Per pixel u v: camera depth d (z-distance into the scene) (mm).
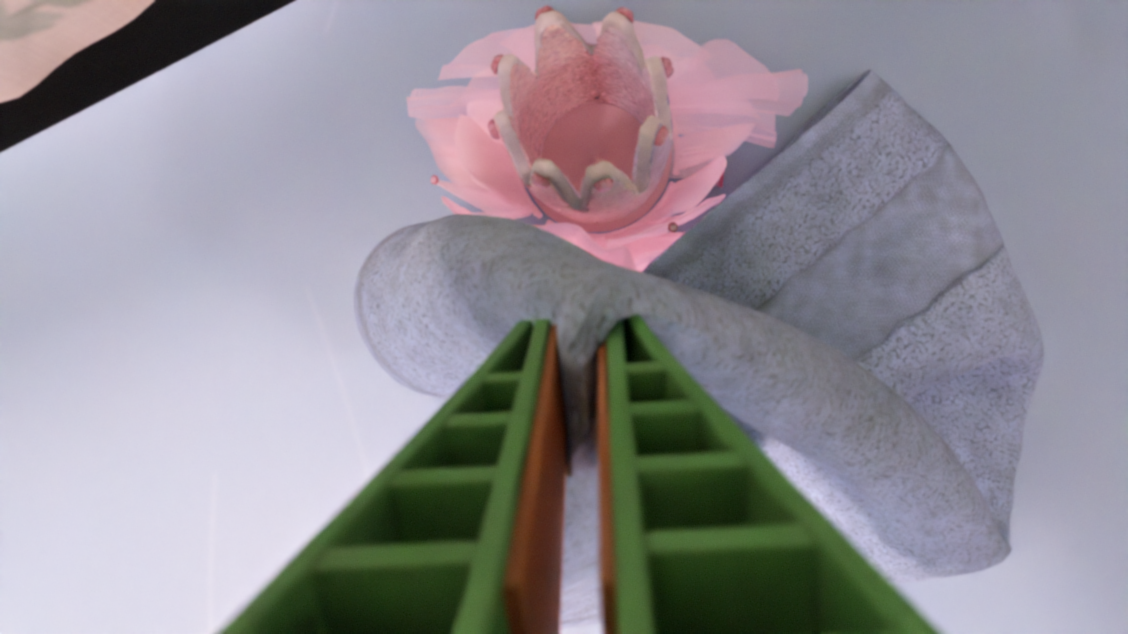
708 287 219
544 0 255
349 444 255
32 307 270
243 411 260
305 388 258
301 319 259
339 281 258
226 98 266
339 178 260
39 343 269
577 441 86
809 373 129
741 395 124
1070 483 230
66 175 271
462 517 59
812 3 245
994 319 210
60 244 270
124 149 269
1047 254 234
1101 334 231
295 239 260
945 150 220
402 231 207
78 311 268
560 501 79
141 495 262
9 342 270
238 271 262
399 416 254
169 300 264
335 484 255
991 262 214
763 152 245
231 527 258
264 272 261
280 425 258
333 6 263
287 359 259
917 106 240
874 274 219
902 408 160
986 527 190
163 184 267
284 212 261
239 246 263
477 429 68
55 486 266
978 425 229
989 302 210
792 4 246
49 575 264
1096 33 235
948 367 212
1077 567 229
